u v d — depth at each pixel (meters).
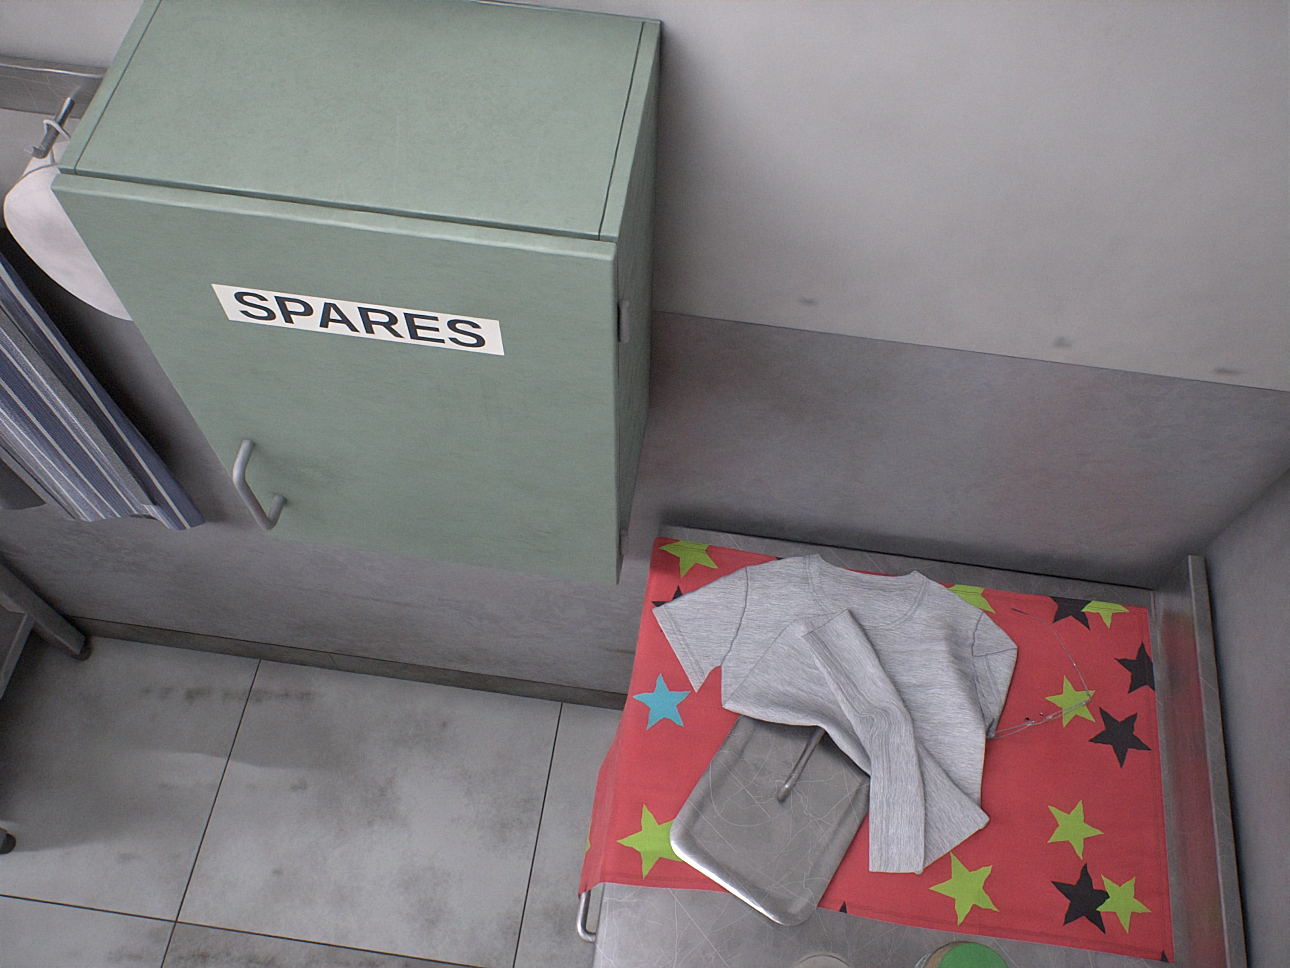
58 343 1.174
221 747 2.128
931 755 1.291
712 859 1.228
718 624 1.360
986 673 1.331
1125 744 1.306
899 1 0.756
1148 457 1.186
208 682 2.187
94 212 0.723
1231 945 1.111
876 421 1.196
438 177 0.718
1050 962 1.193
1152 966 1.194
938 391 1.134
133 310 0.815
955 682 1.304
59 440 1.344
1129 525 1.313
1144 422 1.133
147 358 1.286
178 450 1.476
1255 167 0.837
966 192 0.898
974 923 1.208
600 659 1.952
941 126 0.843
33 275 1.172
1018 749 1.299
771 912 1.202
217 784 2.095
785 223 0.956
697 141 0.889
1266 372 1.041
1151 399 1.098
